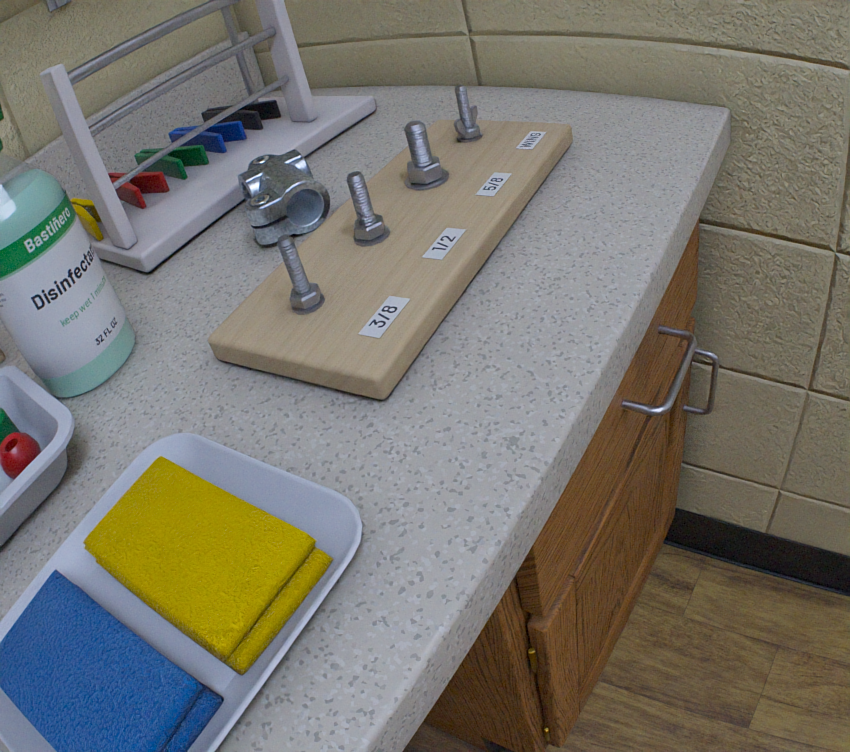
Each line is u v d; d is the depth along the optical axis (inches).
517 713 24.73
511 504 11.59
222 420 14.73
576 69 24.79
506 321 15.29
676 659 36.28
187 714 8.94
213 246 21.20
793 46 19.02
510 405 13.35
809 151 21.43
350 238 17.77
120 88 27.25
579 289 15.64
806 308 26.04
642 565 34.32
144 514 11.78
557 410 13.00
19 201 13.35
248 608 9.91
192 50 30.04
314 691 9.57
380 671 9.67
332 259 17.15
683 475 37.73
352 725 9.03
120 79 27.08
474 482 12.12
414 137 18.28
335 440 13.59
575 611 22.24
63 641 9.79
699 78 22.15
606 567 26.32
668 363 25.23
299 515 11.99
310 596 10.57
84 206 23.27
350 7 27.96
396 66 29.23
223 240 21.35
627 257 16.23
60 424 13.64
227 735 9.12
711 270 27.79
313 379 14.57
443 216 17.65
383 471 12.74
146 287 20.24
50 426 14.40
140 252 20.34
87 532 12.28
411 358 14.47
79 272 15.25
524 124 21.40
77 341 15.67
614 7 21.96
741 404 31.77
